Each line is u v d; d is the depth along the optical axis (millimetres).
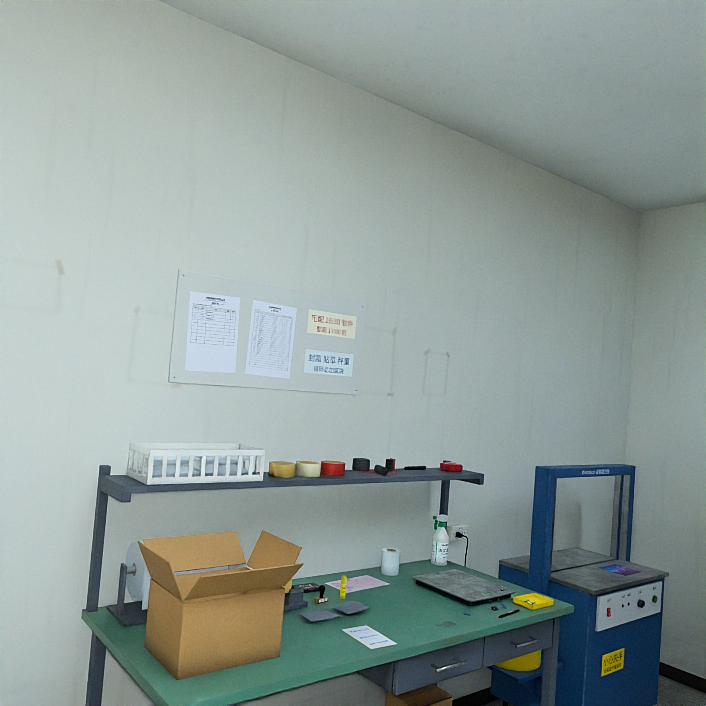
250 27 2494
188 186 2439
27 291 2102
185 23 2423
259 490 2641
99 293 2243
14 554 2086
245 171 2586
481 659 2329
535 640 2456
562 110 2997
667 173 3690
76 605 2206
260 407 2640
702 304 4078
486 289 3487
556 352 3883
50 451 2150
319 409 2821
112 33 2259
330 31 2478
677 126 3066
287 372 2706
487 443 3506
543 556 3183
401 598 2533
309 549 2796
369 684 3012
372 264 2996
